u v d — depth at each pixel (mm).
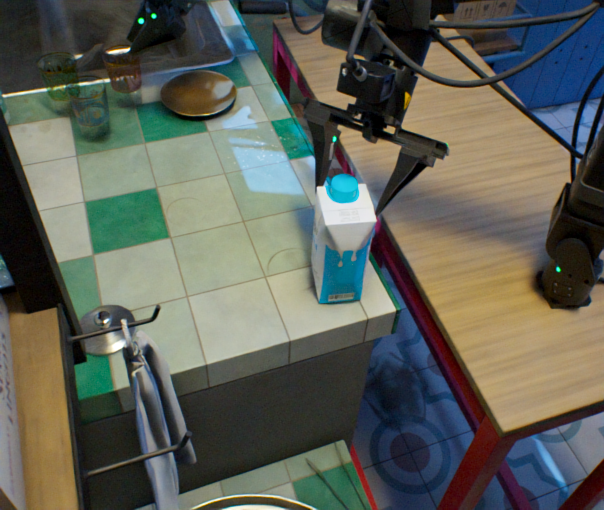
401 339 1769
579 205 686
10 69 1046
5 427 385
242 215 846
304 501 894
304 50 1176
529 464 1540
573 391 714
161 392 612
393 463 1525
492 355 741
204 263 786
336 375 814
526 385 716
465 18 1890
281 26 1231
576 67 2448
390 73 592
